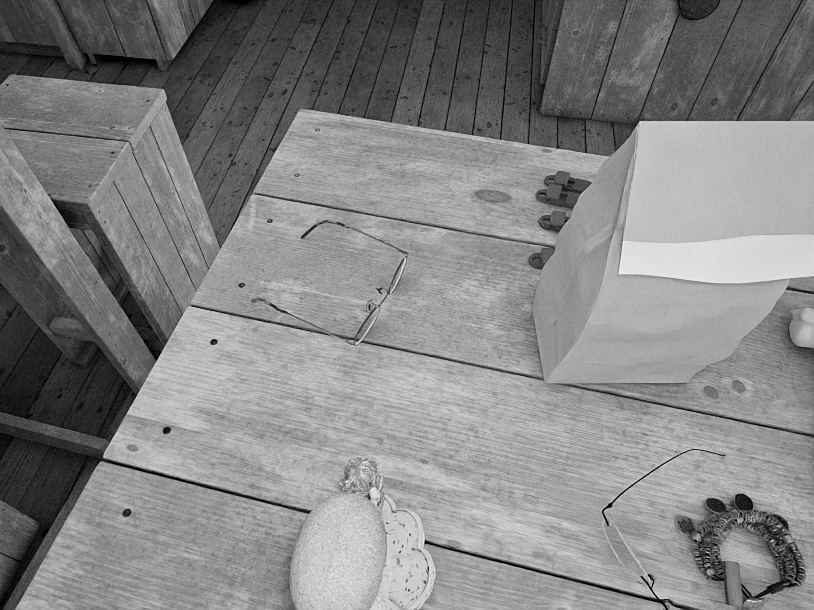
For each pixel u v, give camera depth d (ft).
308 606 0.985
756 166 1.181
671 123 1.164
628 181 1.234
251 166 7.800
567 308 1.700
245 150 7.991
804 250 1.255
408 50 9.449
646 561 1.555
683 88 7.821
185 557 1.555
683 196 1.198
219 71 9.085
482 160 2.488
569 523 1.611
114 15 8.424
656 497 1.654
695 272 1.266
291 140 2.559
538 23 9.949
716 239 1.227
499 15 10.100
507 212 2.307
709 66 7.533
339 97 8.705
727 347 1.572
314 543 1.021
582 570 1.541
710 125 1.165
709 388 1.856
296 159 2.486
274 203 2.332
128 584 1.516
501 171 2.448
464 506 1.637
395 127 2.615
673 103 8.014
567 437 1.758
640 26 7.264
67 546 1.570
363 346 1.943
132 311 6.412
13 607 4.609
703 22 7.114
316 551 1.011
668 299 1.392
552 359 1.788
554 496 1.654
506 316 2.016
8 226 3.582
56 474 5.343
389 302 2.048
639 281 1.364
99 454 5.188
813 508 1.638
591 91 8.060
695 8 6.881
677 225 1.217
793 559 1.538
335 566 0.991
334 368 1.894
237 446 1.738
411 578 1.348
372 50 9.447
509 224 2.269
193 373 1.882
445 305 2.042
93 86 4.705
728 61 7.447
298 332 1.975
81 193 3.987
